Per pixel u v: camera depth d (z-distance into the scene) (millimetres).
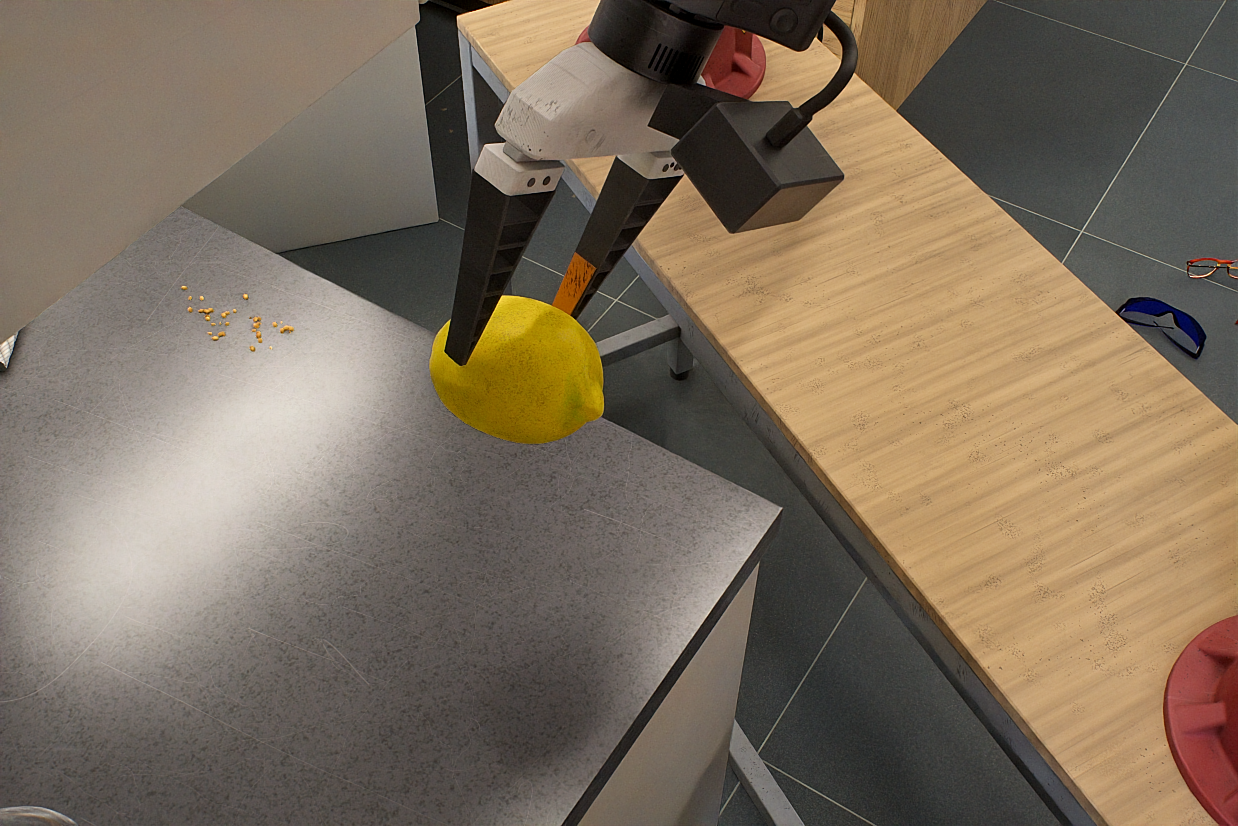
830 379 1163
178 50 251
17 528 863
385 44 304
